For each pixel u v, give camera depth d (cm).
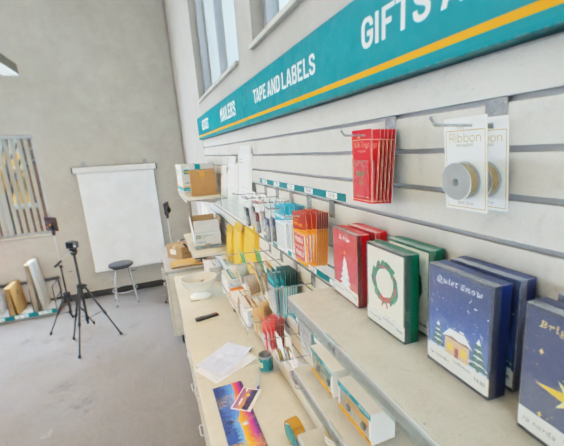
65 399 334.5
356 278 91.6
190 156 504.2
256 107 171.4
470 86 64.2
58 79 507.9
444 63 66.4
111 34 520.0
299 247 117.9
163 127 565.6
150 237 581.7
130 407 317.6
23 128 504.3
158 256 591.6
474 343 59.1
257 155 196.1
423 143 76.6
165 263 429.0
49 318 509.1
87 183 536.6
